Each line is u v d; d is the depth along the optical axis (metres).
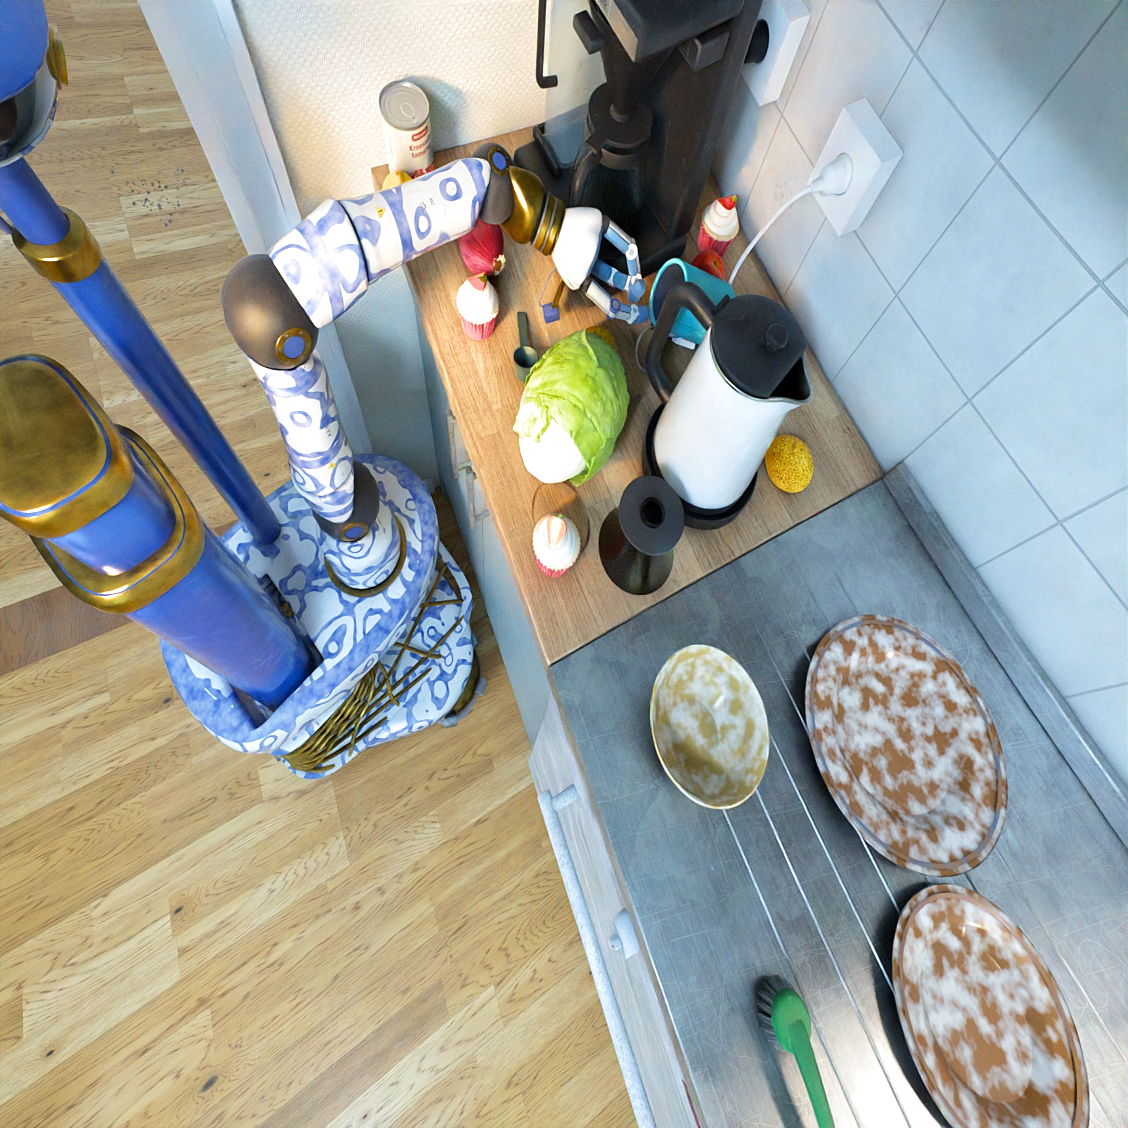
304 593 1.073
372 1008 1.346
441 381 1.151
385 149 0.964
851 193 0.792
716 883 0.672
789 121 0.896
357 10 0.821
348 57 0.853
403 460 1.605
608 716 0.718
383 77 0.890
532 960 1.411
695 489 0.775
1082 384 0.658
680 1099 0.769
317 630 1.053
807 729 0.746
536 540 0.740
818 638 0.791
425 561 1.132
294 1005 1.333
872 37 0.760
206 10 0.747
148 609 0.659
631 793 0.691
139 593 0.623
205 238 1.983
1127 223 0.599
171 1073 1.281
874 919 0.684
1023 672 0.788
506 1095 1.327
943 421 0.797
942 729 0.766
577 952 1.428
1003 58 0.650
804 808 0.714
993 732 0.755
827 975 0.659
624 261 0.917
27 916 1.342
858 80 0.787
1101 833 0.755
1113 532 0.673
